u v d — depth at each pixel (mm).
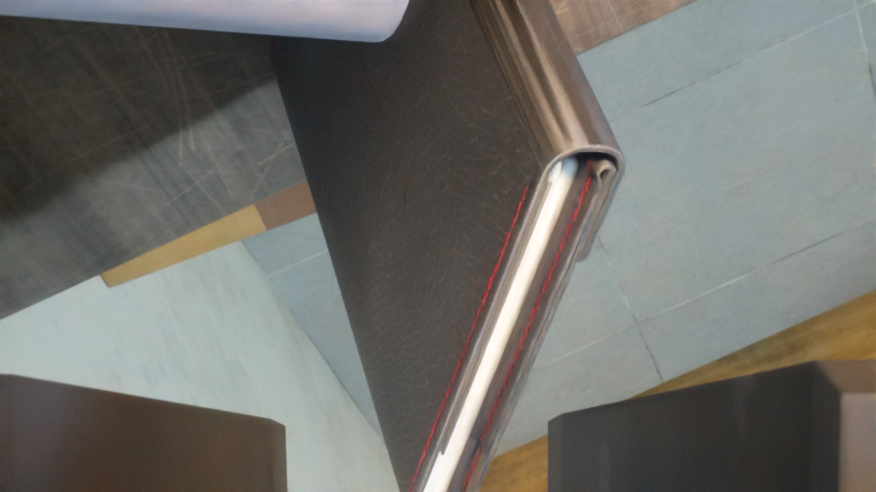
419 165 368
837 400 86
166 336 1212
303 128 447
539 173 311
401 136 378
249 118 495
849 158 1753
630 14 505
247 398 1365
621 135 1643
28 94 468
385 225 388
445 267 354
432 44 361
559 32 333
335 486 1545
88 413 102
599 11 501
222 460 132
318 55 435
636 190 1703
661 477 119
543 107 316
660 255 1782
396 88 381
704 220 1762
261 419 144
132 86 476
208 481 128
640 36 1560
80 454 101
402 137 378
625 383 1921
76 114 477
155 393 1125
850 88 1681
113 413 107
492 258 331
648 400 122
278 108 495
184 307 1296
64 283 521
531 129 315
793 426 94
